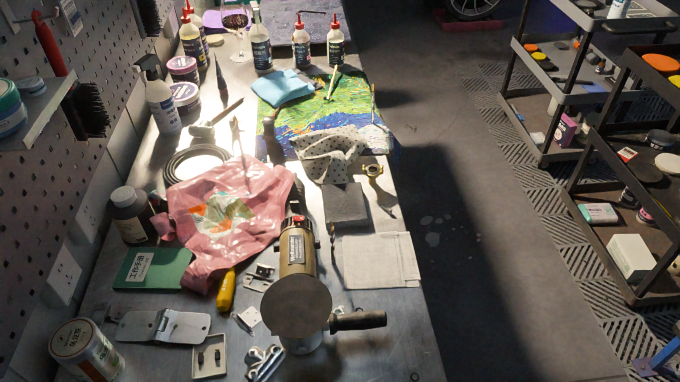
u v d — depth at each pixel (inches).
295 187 39.73
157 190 43.82
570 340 68.38
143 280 35.45
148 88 55.66
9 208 25.65
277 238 39.01
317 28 66.12
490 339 68.91
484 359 66.59
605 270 77.77
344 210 39.98
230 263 35.83
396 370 30.20
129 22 46.22
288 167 45.93
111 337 32.36
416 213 88.83
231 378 30.02
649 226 78.96
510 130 108.34
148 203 37.72
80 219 34.42
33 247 27.59
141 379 30.04
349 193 41.58
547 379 64.08
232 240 37.90
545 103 108.56
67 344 26.53
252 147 48.50
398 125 110.72
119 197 36.10
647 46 64.46
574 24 152.63
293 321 27.88
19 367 27.81
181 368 30.58
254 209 41.22
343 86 57.26
